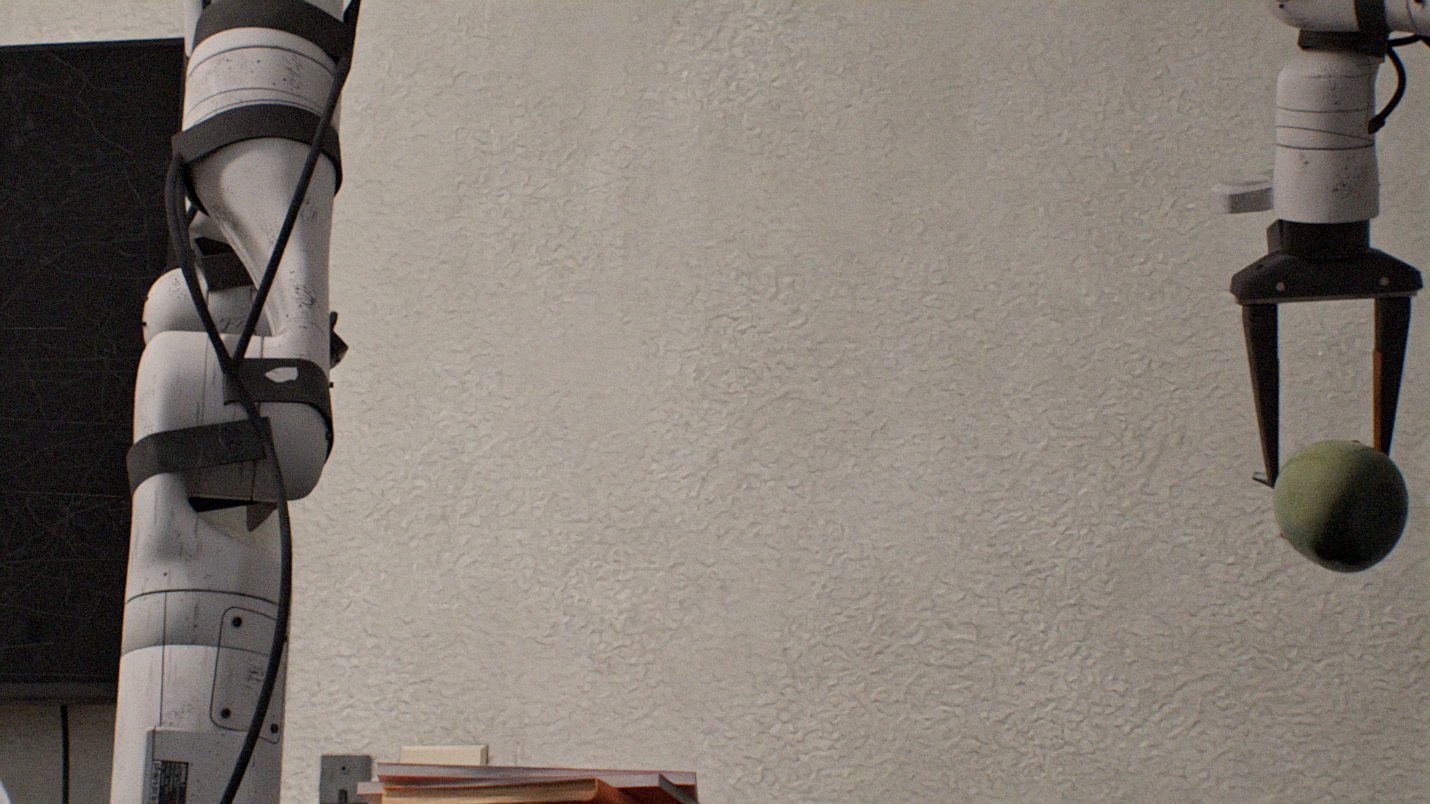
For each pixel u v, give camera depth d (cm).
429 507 342.0
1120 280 337.1
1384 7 288.2
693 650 334.2
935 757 327.9
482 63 353.2
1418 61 338.1
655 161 347.6
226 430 231.1
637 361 342.5
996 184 341.5
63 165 344.9
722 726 331.8
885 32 347.4
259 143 241.4
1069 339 336.3
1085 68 343.2
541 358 344.1
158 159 343.5
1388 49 297.1
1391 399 301.1
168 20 359.9
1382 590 325.4
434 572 340.2
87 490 335.7
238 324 264.9
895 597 332.5
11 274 342.7
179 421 231.5
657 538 337.6
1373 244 334.1
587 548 338.4
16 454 337.8
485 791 298.0
